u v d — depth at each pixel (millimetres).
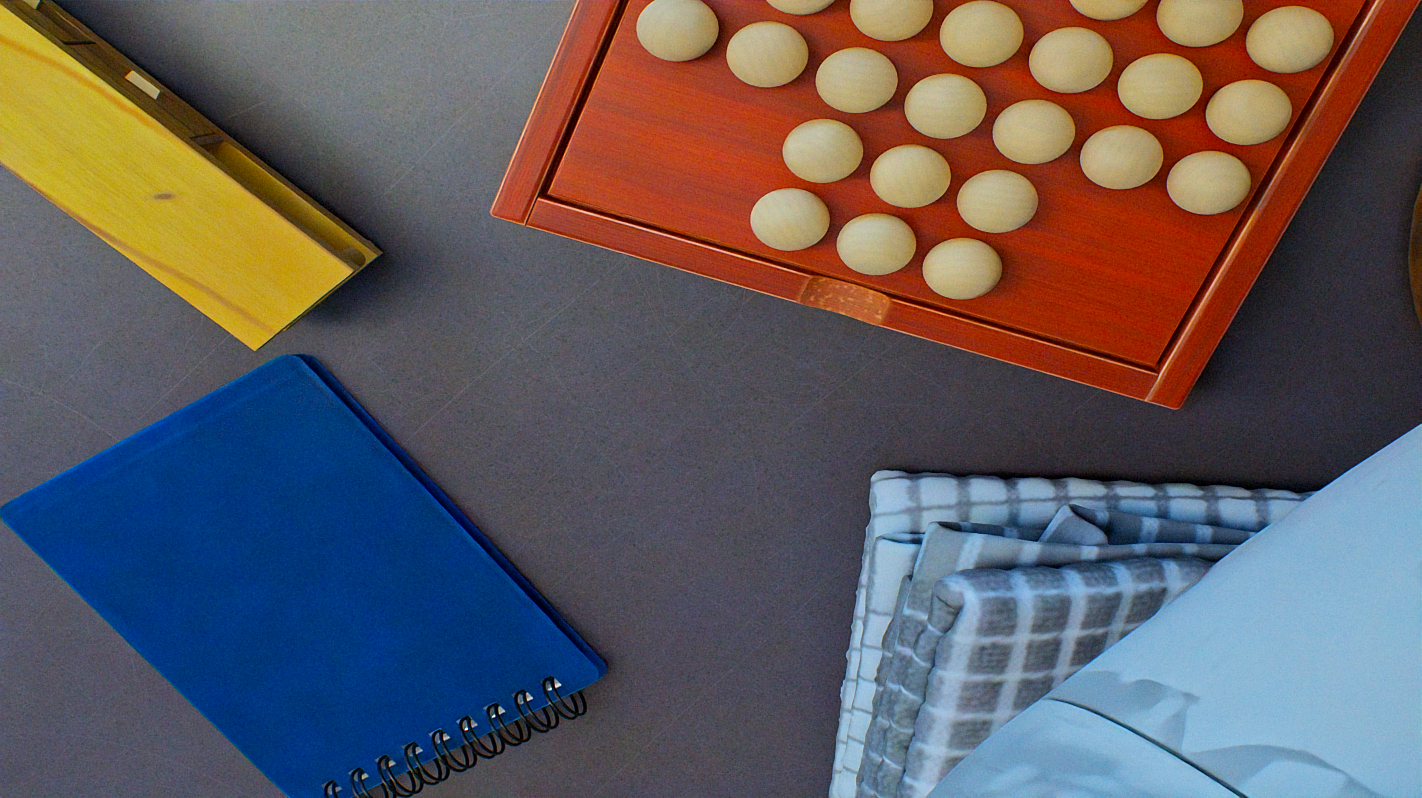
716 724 413
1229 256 340
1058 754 140
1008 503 369
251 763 423
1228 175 320
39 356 388
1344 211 363
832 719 411
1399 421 379
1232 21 312
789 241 329
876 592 368
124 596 401
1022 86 330
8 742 424
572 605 403
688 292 376
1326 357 374
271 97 365
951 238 341
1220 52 326
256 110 366
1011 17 315
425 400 387
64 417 393
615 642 406
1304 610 136
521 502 395
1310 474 384
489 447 390
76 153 337
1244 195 324
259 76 363
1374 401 377
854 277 345
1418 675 126
